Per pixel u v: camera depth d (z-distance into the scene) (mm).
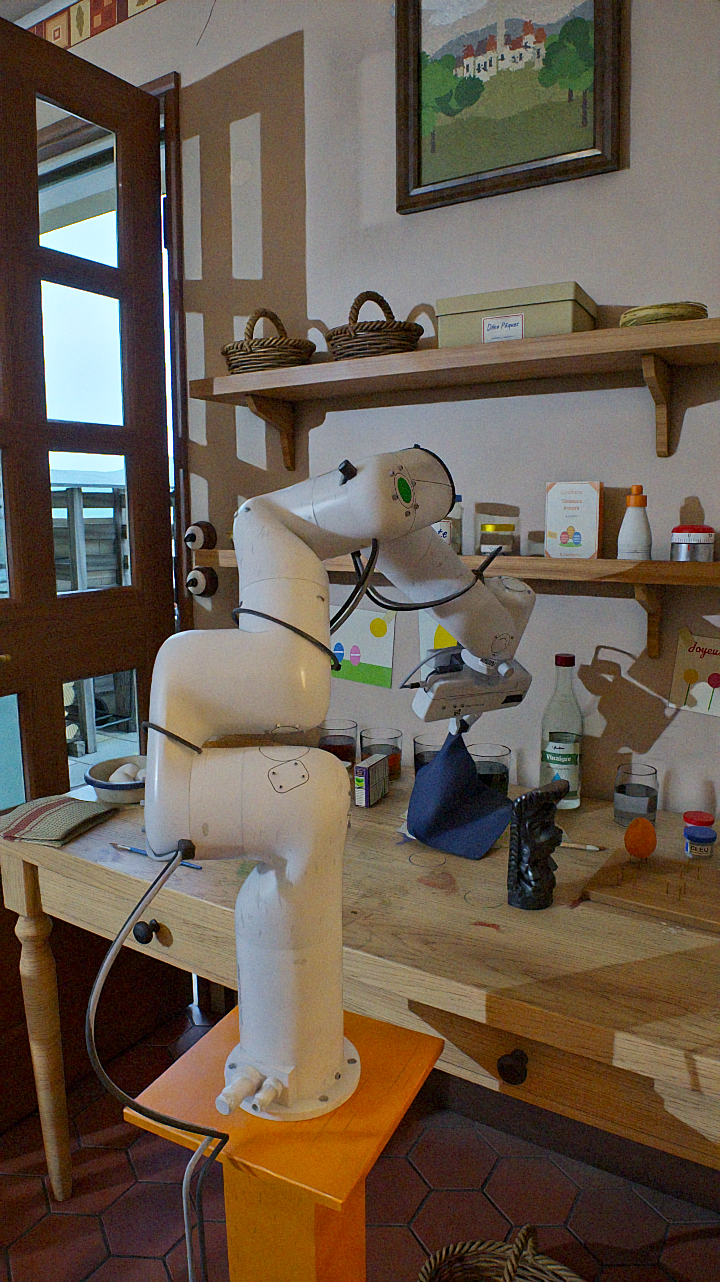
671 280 1225
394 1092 699
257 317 1491
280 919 651
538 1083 855
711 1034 750
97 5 1771
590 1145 1484
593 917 983
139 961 1863
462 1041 900
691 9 1151
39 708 1584
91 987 1750
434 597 986
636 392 1277
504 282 1366
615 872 1076
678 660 1297
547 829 992
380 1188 1450
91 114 1568
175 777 641
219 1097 647
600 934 942
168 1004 1948
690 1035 750
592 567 1181
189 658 676
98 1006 1763
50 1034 1354
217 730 695
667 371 1215
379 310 1499
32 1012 1338
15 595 1531
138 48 1723
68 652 1632
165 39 1680
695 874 1064
